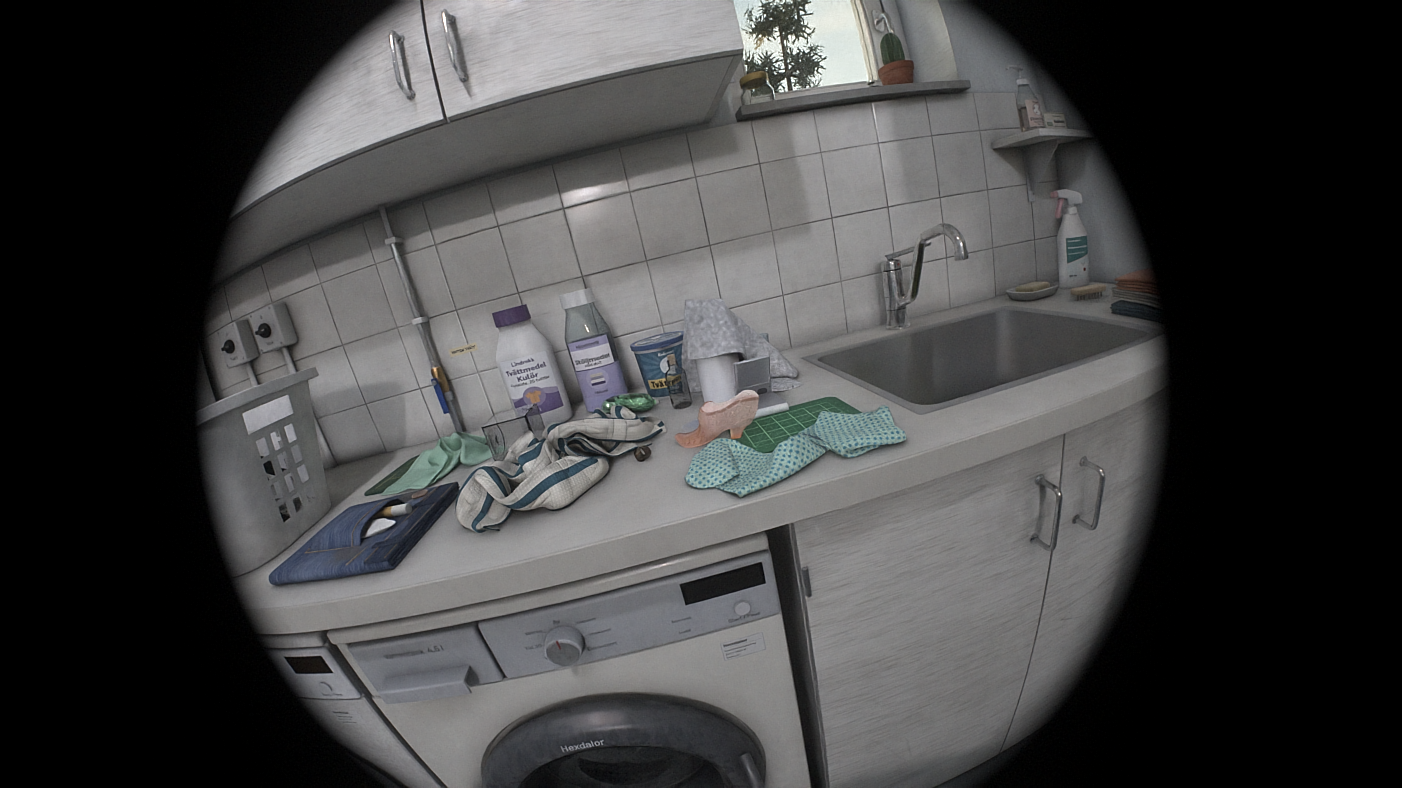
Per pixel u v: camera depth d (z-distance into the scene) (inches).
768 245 38.37
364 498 28.30
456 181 33.39
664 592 19.86
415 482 28.08
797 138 36.12
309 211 27.94
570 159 34.92
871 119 36.24
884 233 39.18
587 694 21.37
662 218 36.79
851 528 19.45
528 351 32.52
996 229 40.20
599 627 20.03
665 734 20.46
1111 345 26.85
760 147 36.03
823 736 23.80
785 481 18.17
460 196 34.41
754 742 24.34
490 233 35.52
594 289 37.75
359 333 36.32
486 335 37.75
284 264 33.78
